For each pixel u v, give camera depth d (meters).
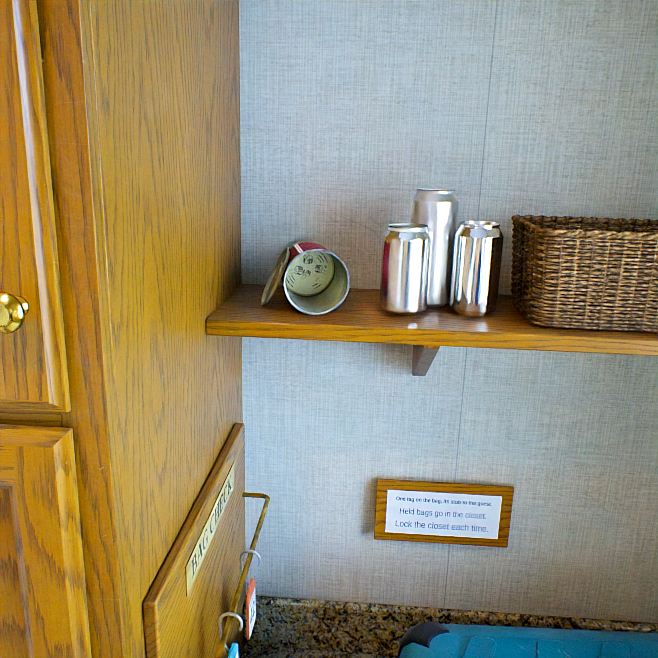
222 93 0.891
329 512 1.202
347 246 1.070
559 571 1.202
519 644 0.946
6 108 0.464
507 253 1.056
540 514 1.174
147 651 0.666
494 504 1.148
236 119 0.986
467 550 1.204
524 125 1.003
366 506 1.194
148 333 0.636
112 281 0.541
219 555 0.931
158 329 0.665
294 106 1.018
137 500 0.626
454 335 0.834
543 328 0.856
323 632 1.230
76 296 0.518
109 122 0.521
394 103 1.007
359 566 1.228
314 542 1.221
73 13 0.462
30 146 0.473
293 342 1.120
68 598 0.572
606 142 1.001
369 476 1.177
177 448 0.752
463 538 1.171
